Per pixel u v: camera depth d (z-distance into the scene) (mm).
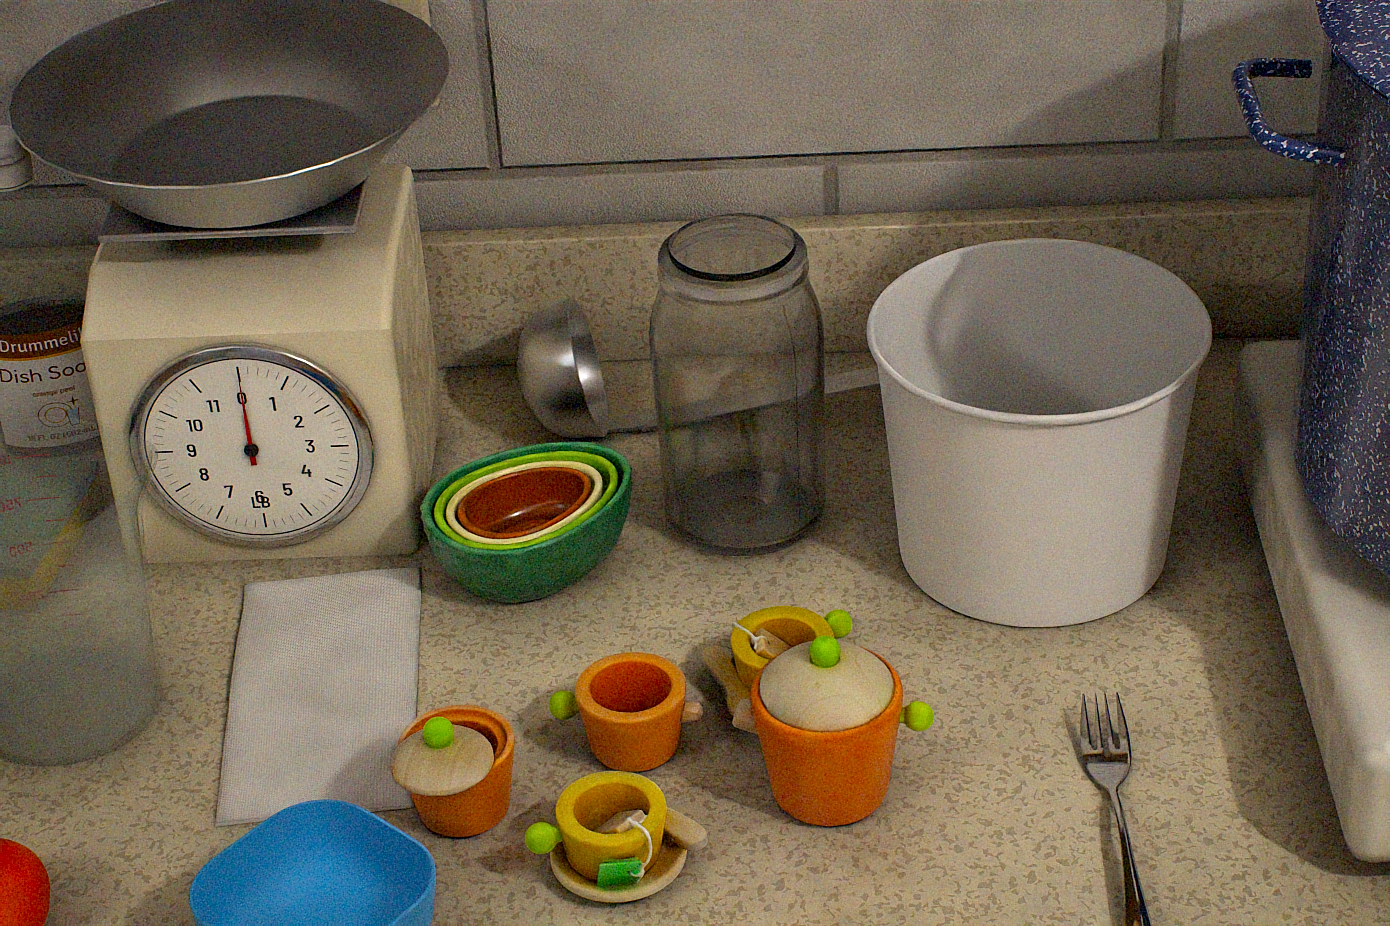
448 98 1577
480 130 1589
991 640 1408
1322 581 1300
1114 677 1378
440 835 1304
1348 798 1223
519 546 1422
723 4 1540
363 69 1504
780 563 1474
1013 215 1601
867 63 1561
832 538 1491
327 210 1422
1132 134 1586
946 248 1607
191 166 1464
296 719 1378
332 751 1356
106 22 1508
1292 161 1595
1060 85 1568
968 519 1379
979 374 1498
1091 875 1258
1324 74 1235
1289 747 1326
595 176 1606
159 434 1451
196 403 1439
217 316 1424
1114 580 1404
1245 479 1471
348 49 1512
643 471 1555
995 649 1402
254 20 1529
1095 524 1371
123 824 1323
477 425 1605
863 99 1574
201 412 1443
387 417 1446
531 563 1422
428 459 1545
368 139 1476
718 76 1567
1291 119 1579
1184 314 1417
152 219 1410
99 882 1289
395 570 1482
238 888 1246
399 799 1324
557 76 1568
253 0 1530
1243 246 1604
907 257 1611
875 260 1612
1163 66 1560
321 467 1463
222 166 1462
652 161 1599
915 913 1243
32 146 1387
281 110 1514
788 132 1587
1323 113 1238
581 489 1477
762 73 1565
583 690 1326
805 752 1255
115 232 1414
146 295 1434
